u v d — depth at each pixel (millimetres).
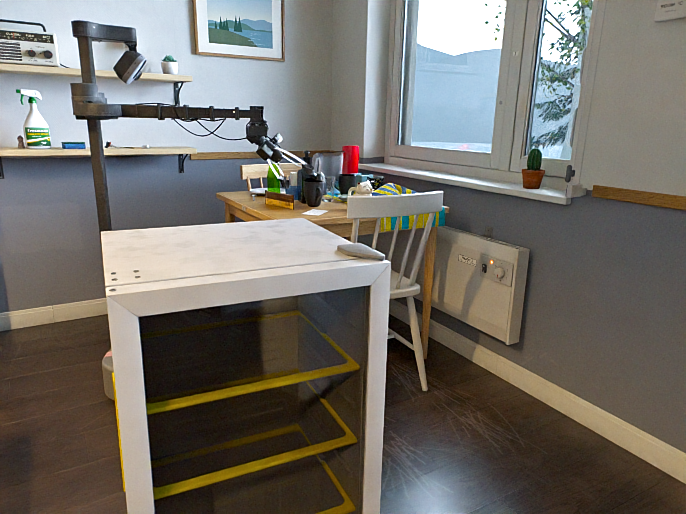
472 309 2262
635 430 1772
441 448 1786
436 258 2436
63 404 2015
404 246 2647
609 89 1720
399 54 2908
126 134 2755
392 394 2124
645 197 1648
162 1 2695
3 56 2324
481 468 1690
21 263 2653
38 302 2734
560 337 1998
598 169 1784
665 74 1567
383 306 961
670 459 1678
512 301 2059
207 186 3038
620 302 1770
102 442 1788
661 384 1684
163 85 2790
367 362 983
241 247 1025
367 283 933
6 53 2326
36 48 2375
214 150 3009
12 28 2414
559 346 2007
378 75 2987
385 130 3096
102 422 1902
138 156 2810
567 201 1877
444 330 2582
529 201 2050
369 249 990
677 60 1535
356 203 1751
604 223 1787
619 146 1711
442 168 2695
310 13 3107
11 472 1639
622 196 1711
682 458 1648
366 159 3080
